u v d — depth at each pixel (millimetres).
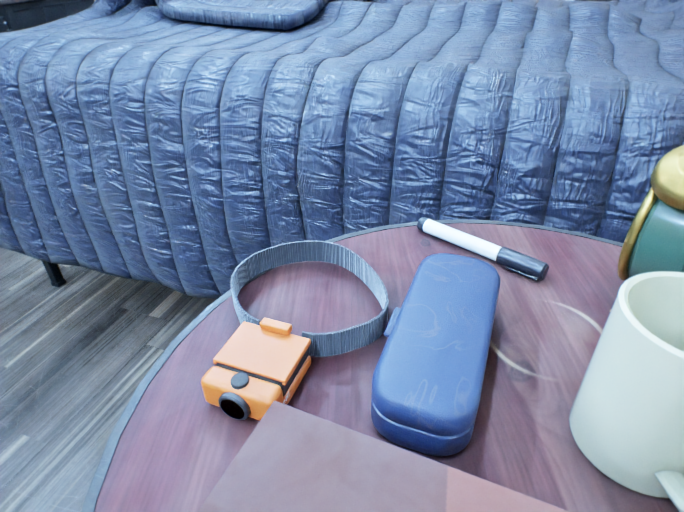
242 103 703
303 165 686
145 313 1257
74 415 993
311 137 668
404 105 628
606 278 439
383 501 212
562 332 382
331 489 217
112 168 844
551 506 209
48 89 826
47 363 1116
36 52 847
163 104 749
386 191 668
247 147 720
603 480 279
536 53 791
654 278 269
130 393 1038
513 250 452
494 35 928
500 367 352
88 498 275
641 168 541
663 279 270
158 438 307
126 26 1114
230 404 306
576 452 294
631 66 714
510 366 353
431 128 615
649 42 839
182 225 846
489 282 364
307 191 705
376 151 649
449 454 286
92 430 962
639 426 249
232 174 743
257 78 701
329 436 240
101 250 980
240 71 716
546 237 499
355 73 668
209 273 889
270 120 691
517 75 615
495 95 598
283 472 225
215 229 810
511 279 440
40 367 1106
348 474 223
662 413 237
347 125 648
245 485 220
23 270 1430
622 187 555
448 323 327
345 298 422
